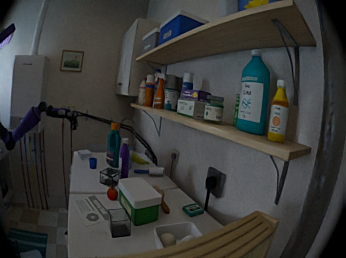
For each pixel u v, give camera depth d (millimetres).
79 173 1031
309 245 314
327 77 315
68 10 1664
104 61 2037
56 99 1819
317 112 436
